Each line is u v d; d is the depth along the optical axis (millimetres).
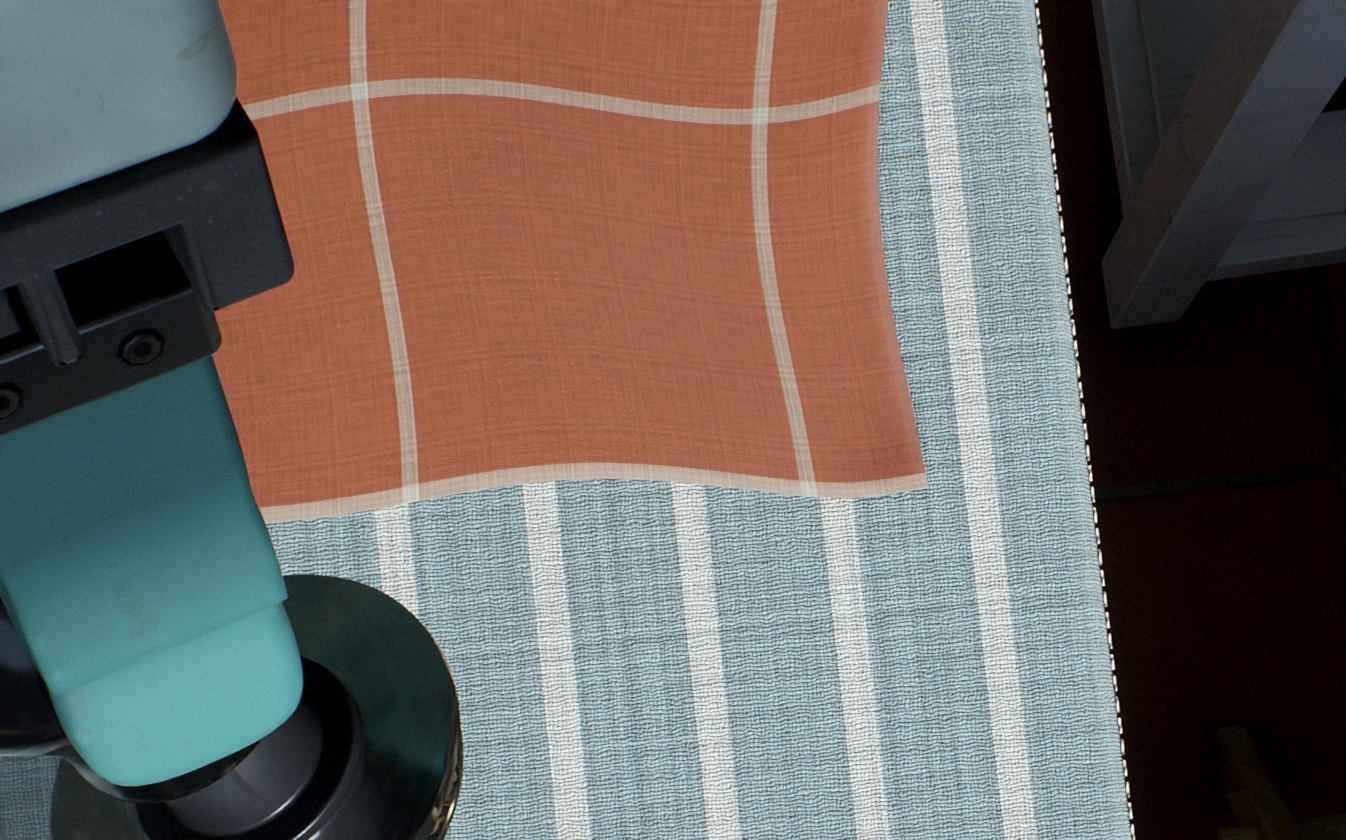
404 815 420
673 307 683
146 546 332
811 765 675
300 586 446
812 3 692
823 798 674
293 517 672
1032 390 686
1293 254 1459
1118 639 1575
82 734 355
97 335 304
